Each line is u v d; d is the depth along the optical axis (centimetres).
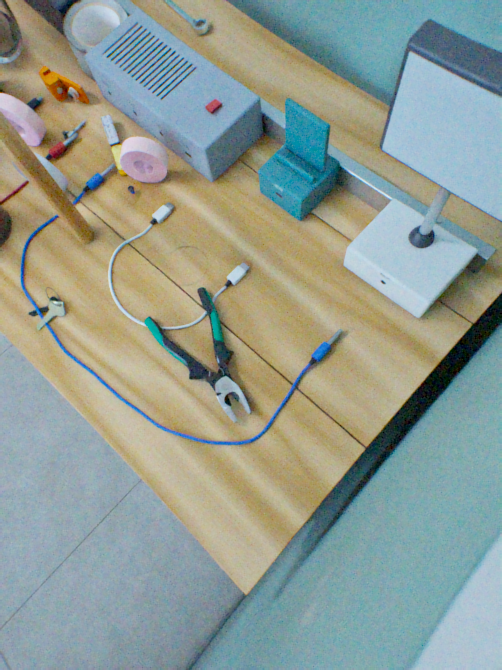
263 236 67.2
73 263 68.2
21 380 138.1
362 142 71.1
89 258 68.3
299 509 54.2
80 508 124.3
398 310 61.5
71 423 132.4
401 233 59.7
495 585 14.2
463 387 48.0
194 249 67.4
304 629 30.5
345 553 36.5
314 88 75.4
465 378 52.1
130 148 65.8
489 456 22.9
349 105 73.7
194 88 68.2
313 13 75.3
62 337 64.3
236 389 57.9
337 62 78.2
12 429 133.3
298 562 60.6
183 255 67.2
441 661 14.1
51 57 81.8
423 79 40.9
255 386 59.6
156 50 71.1
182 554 118.4
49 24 83.9
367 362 59.5
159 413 59.5
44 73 76.8
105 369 62.2
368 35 70.9
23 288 67.0
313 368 59.8
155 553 119.0
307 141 61.0
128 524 121.9
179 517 55.0
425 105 42.5
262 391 59.3
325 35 76.3
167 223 69.3
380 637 18.4
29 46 82.7
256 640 45.4
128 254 68.0
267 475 55.8
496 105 38.3
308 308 62.7
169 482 56.5
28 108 71.0
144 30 72.5
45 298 66.6
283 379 59.6
